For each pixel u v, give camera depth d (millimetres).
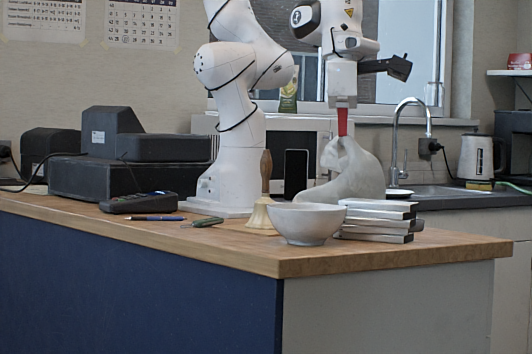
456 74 4706
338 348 1862
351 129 3696
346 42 2208
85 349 2346
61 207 2480
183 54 3734
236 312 1863
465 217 3802
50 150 3083
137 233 2120
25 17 3365
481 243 2040
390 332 1936
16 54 3358
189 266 1986
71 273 2395
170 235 2019
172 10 3693
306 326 1814
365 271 1887
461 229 3794
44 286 2517
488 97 4702
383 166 4320
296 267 1766
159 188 2592
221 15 2523
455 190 4197
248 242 1941
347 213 2030
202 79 2455
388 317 1930
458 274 2034
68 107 3482
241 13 2521
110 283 2243
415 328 1974
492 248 2059
